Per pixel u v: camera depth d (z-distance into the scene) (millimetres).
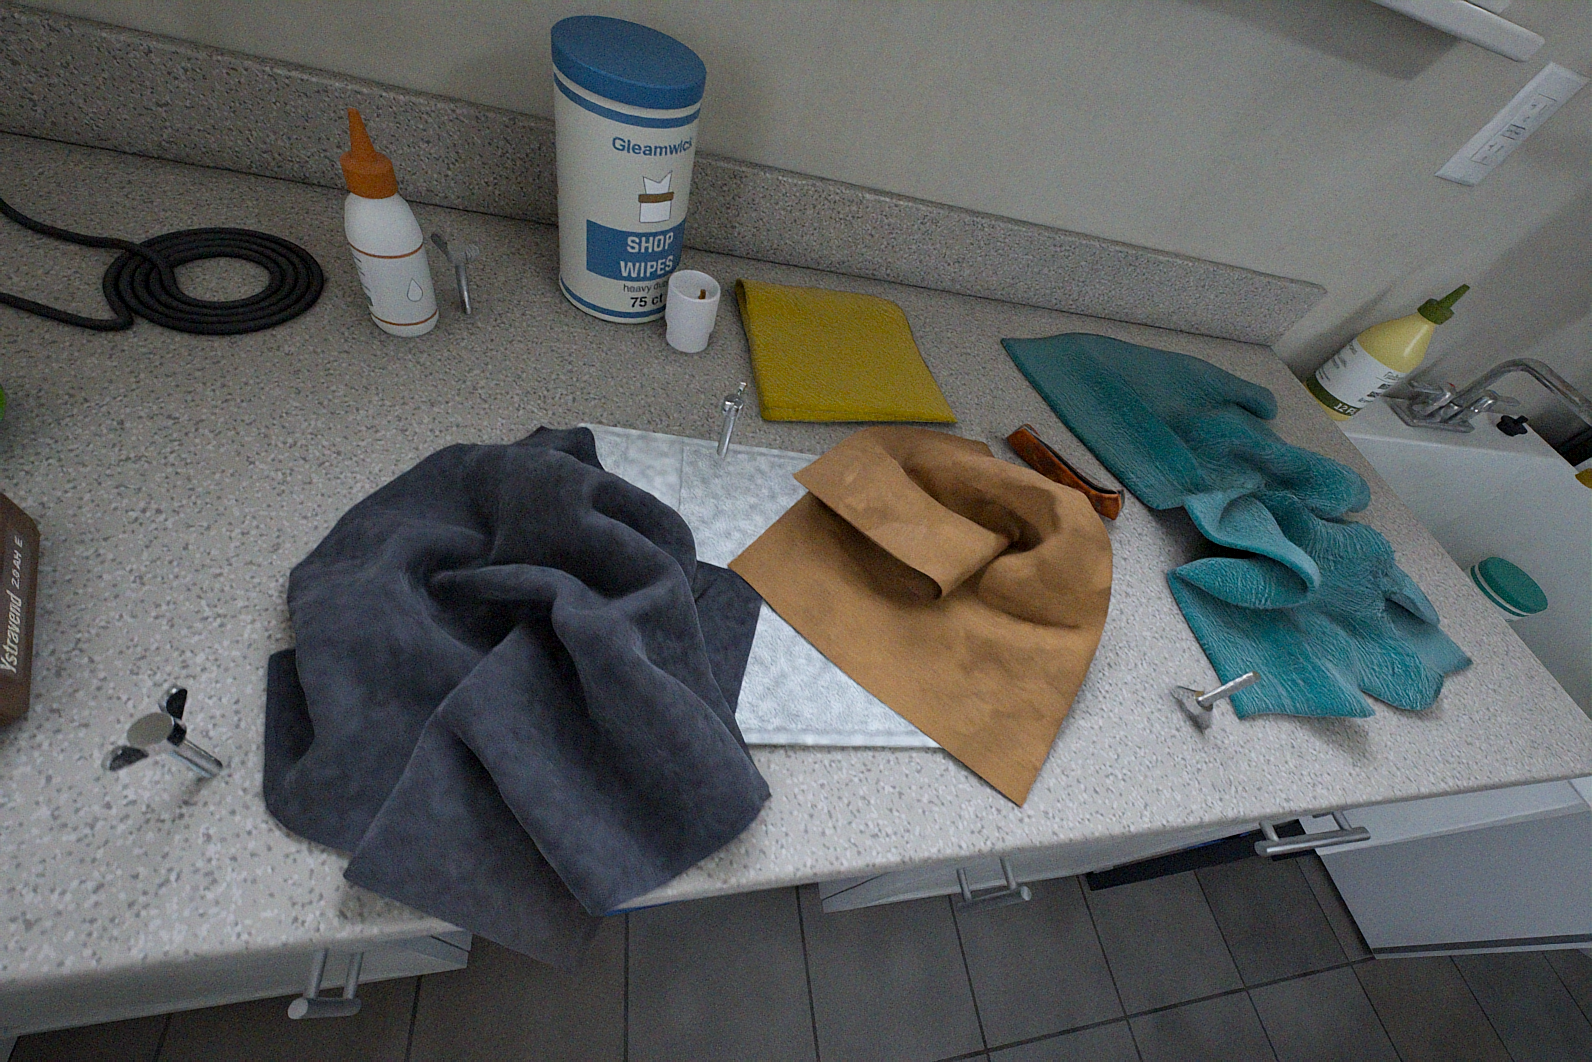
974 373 660
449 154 551
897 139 613
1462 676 585
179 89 488
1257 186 710
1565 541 1059
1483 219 793
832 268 695
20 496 345
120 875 268
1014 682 430
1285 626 521
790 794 362
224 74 484
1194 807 427
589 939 299
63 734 290
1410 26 596
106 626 320
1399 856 1330
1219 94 622
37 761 283
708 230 640
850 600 439
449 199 581
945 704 416
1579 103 684
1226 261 789
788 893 1153
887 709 404
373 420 432
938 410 589
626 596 366
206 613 336
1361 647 560
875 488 450
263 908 274
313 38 490
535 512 375
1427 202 760
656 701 317
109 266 440
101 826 276
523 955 1002
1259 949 1328
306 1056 877
